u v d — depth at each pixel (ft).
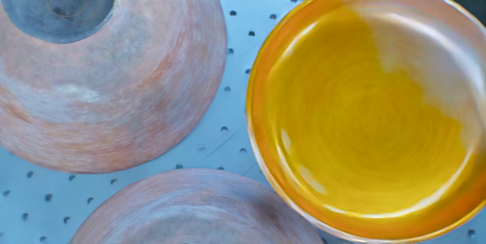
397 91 2.079
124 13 2.043
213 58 2.294
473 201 1.933
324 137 2.045
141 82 2.093
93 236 2.055
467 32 2.038
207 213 1.988
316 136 2.043
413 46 2.094
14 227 2.237
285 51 2.056
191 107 2.261
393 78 2.086
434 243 2.242
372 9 2.088
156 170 2.281
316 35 2.084
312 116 2.055
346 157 2.034
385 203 1.994
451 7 2.017
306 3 2.005
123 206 2.095
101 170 2.259
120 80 2.066
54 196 2.259
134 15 2.057
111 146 2.188
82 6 2.034
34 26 1.966
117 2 1.965
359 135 2.049
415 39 2.094
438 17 2.063
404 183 2.014
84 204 2.255
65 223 2.259
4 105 2.122
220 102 2.331
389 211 1.984
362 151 2.040
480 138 2.022
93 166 2.244
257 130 1.974
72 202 2.256
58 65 2.026
